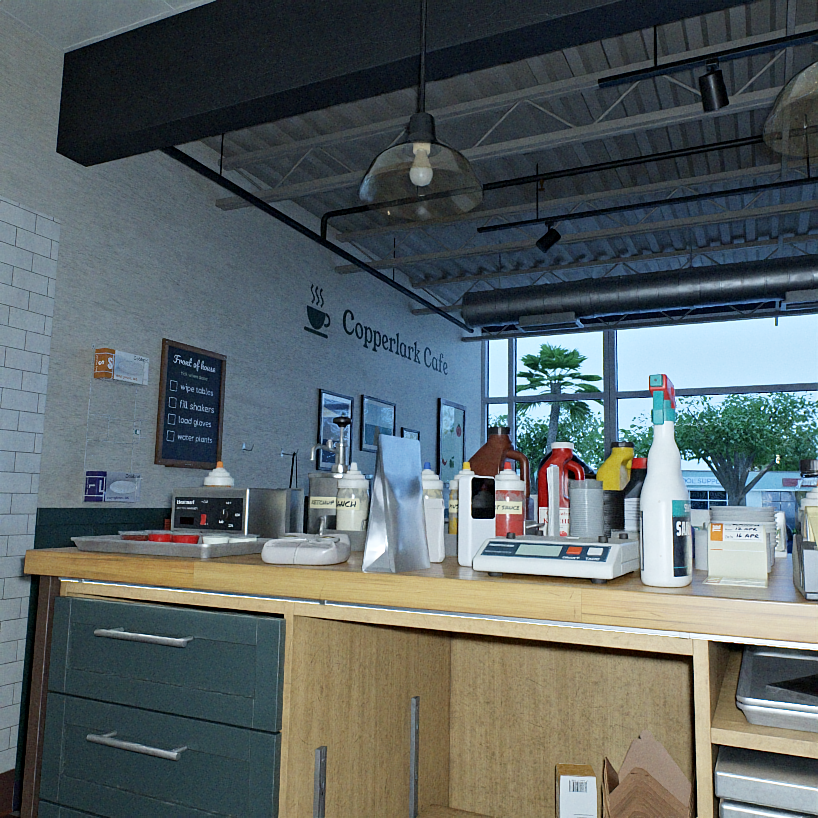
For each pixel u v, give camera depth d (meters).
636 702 1.566
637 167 3.996
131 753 1.276
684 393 6.608
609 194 4.205
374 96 3.301
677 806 1.224
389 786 1.455
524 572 1.024
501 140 3.729
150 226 3.467
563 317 4.815
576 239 4.271
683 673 1.533
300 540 1.220
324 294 4.833
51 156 2.991
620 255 5.391
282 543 1.205
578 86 3.108
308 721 1.211
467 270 5.717
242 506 1.598
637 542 1.128
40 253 2.928
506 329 7.418
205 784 1.202
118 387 3.259
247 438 4.059
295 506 1.967
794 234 4.913
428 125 1.733
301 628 1.203
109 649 1.327
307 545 1.192
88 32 2.929
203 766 1.208
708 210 4.555
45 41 2.986
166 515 3.478
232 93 2.627
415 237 5.084
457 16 2.261
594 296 4.696
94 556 1.317
